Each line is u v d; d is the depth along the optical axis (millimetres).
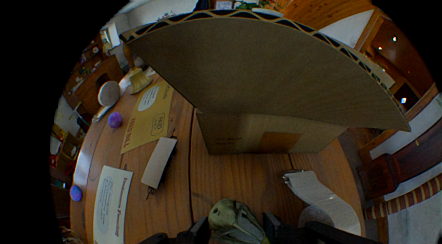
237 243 94
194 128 170
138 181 124
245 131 118
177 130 165
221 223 92
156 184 115
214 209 99
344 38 765
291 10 732
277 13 128
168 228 111
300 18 890
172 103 187
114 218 90
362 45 581
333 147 201
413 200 362
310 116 90
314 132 128
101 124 141
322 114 76
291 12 783
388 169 718
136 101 181
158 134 156
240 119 101
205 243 83
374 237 835
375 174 895
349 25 507
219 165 153
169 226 112
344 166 188
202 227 85
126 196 109
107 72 733
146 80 197
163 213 117
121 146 136
